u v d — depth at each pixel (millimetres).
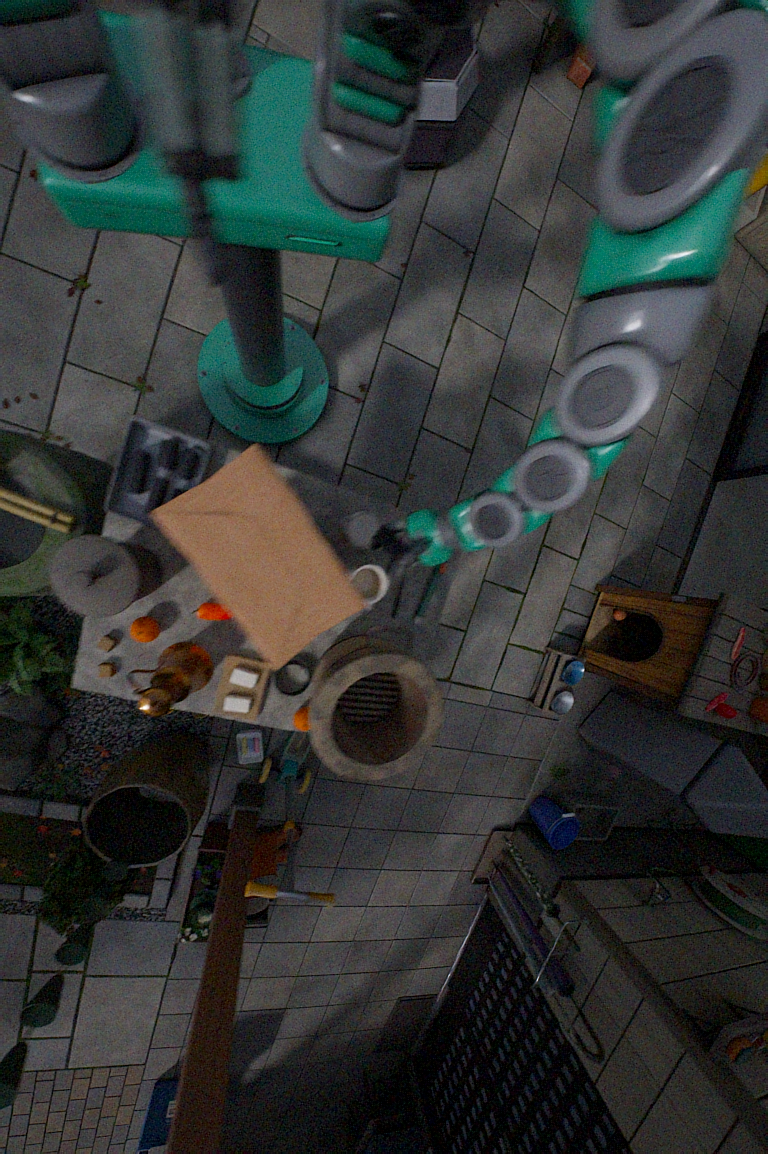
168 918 1546
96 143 376
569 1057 1347
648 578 1888
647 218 176
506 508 338
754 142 149
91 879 1195
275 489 372
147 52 113
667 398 1712
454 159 1263
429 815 1801
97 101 346
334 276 1246
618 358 219
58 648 1246
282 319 863
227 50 116
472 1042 1797
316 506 728
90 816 1023
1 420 1081
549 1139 1304
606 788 2123
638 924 1435
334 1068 2016
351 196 460
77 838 1353
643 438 1715
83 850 1257
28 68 313
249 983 1734
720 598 1201
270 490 371
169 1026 1660
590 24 156
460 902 1989
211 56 117
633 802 2225
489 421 1495
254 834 1265
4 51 296
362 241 518
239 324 811
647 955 1284
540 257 1417
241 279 656
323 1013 1899
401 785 1720
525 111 1292
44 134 359
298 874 1672
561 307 1481
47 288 1043
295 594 396
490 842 1945
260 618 390
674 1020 1062
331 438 1351
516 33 1228
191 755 1226
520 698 1804
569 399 251
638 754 1603
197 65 402
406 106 369
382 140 408
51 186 402
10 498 669
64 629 1239
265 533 377
